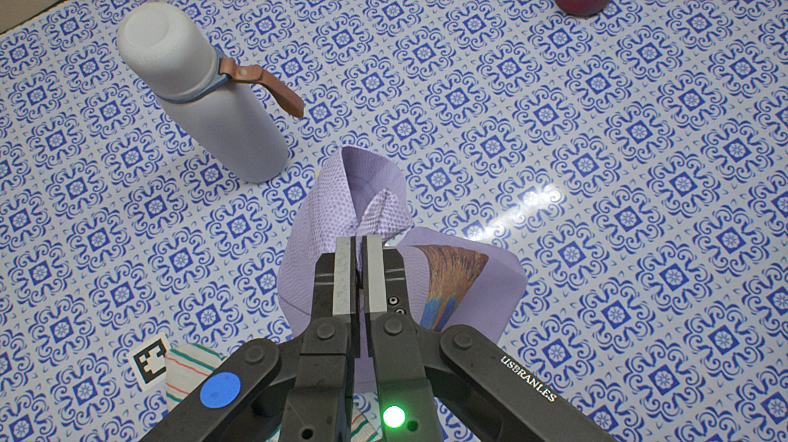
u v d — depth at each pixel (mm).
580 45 538
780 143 492
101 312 494
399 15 565
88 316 494
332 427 97
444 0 566
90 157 543
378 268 143
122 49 310
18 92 573
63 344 488
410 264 217
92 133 551
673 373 441
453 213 496
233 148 424
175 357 466
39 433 466
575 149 506
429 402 101
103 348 484
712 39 528
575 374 447
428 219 496
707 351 444
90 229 519
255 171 482
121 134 548
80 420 467
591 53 534
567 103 520
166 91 337
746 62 518
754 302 453
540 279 472
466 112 526
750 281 458
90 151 545
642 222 480
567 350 453
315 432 96
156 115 551
